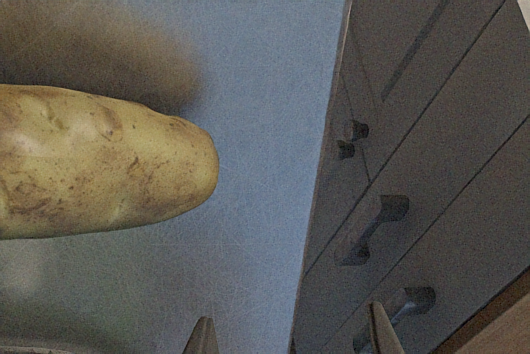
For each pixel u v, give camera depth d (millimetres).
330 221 1323
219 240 409
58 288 424
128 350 508
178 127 293
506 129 902
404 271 1103
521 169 877
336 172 1319
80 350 496
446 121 1014
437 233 1028
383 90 1167
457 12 994
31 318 449
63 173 262
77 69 288
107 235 387
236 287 457
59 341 480
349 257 1185
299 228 412
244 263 434
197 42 286
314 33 292
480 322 942
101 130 269
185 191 297
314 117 334
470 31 968
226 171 358
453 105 1000
